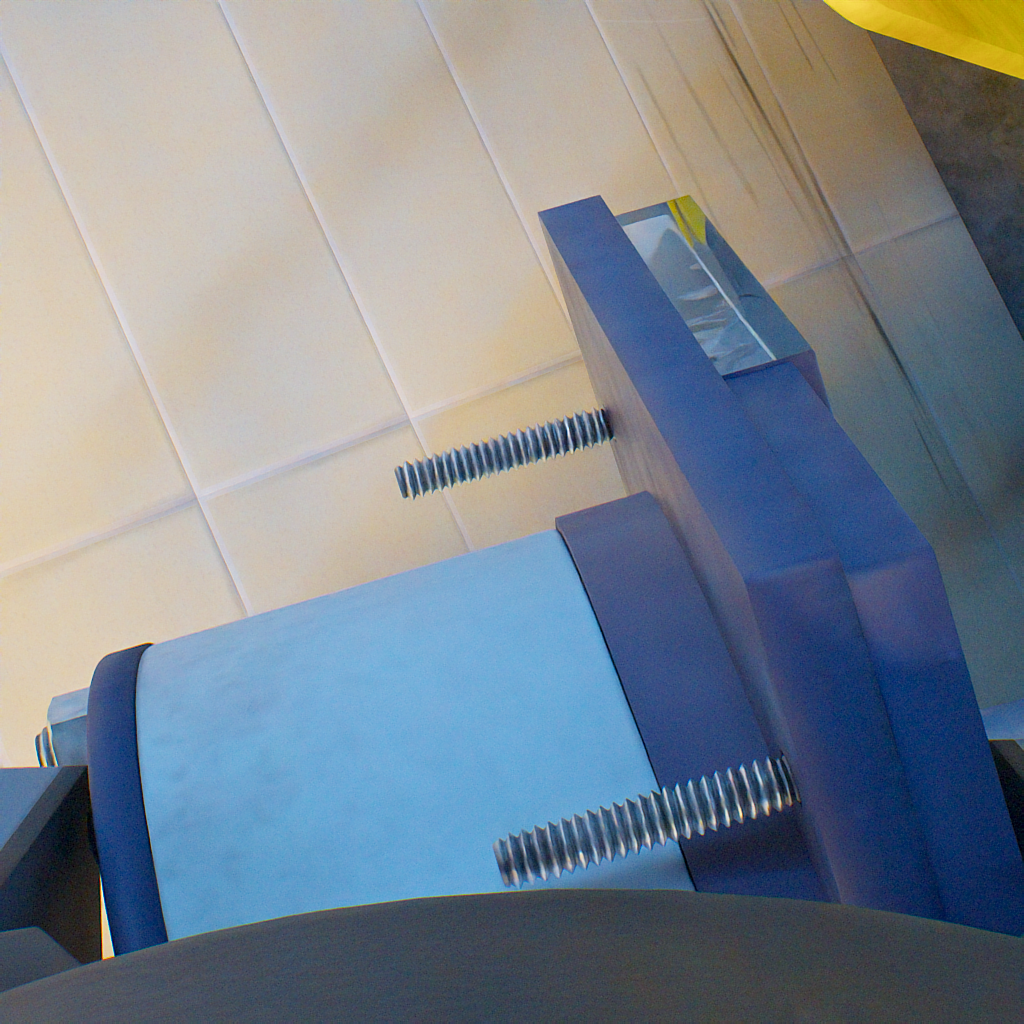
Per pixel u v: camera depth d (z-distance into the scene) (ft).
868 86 4.106
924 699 0.474
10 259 2.634
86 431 2.602
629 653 0.554
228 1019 0.166
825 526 0.487
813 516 0.479
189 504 2.665
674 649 0.552
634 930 0.177
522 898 0.186
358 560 2.798
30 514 2.503
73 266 2.692
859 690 0.469
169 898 0.530
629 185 3.495
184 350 2.752
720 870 0.516
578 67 3.536
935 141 4.150
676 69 3.717
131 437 2.642
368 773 0.544
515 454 0.688
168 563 2.602
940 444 3.768
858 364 3.707
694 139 3.667
